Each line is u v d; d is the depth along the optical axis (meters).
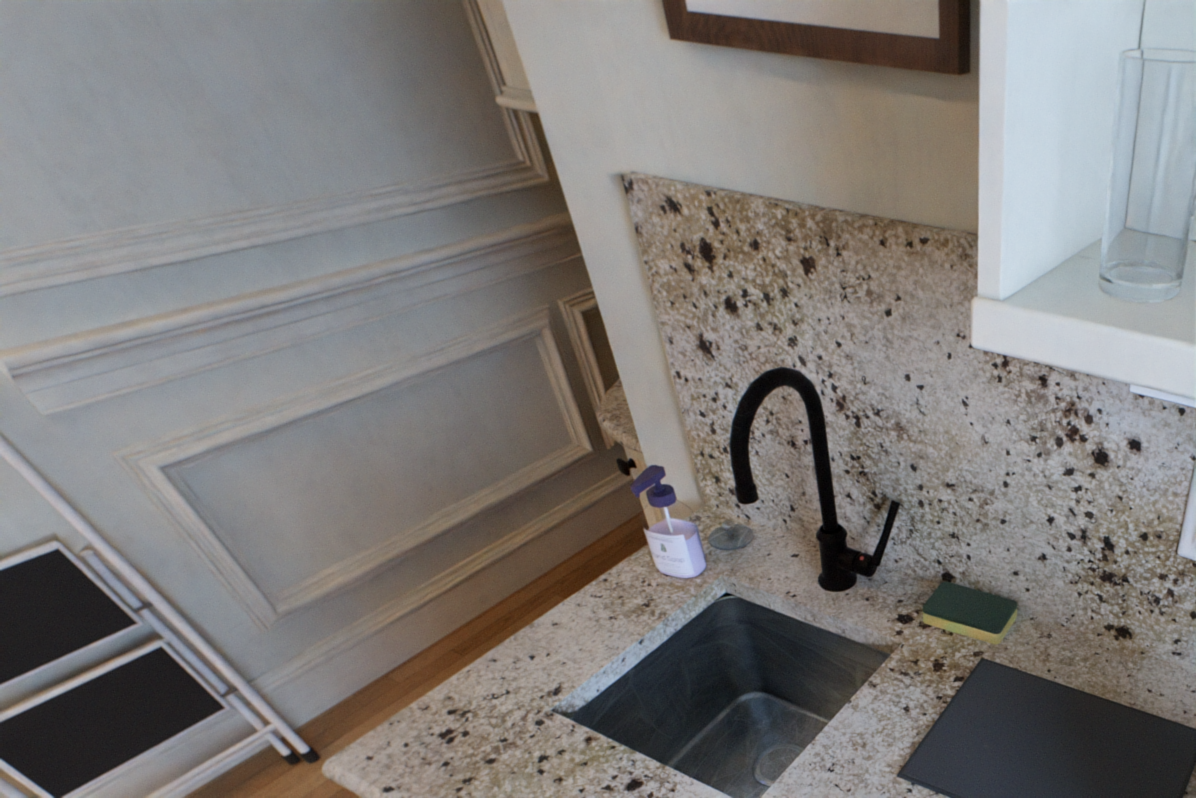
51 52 1.443
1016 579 1.087
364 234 1.916
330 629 2.130
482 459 2.347
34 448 1.572
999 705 0.979
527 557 2.570
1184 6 0.642
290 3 1.689
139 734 1.738
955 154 0.800
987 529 1.055
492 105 2.071
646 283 1.084
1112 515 0.956
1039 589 1.079
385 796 0.854
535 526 2.570
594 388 2.585
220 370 1.767
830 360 0.999
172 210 1.630
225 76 1.638
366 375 2.000
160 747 1.773
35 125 1.453
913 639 1.068
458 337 2.170
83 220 1.535
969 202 0.823
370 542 2.147
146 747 1.751
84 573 1.620
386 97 1.873
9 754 1.588
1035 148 0.572
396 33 1.855
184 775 1.827
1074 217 0.672
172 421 1.726
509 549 2.500
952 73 0.736
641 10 0.854
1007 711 0.973
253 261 1.758
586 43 0.906
